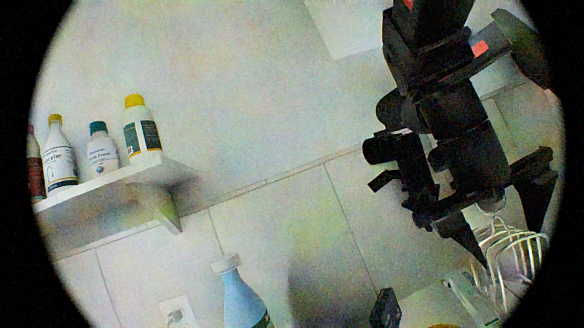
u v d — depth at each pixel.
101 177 0.358
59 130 0.449
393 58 0.230
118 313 0.476
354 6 0.717
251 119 0.609
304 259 0.541
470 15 0.762
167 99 0.602
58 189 0.402
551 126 0.692
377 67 0.674
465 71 0.354
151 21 0.650
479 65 0.339
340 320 0.517
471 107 0.206
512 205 0.613
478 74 0.705
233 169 0.578
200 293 0.506
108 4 0.654
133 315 0.480
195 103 0.606
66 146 0.439
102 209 0.497
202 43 0.646
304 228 0.557
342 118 0.631
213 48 0.645
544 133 0.681
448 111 0.213
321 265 0.541
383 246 0.562
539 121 0.689
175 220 0.518
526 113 0.688
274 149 0.597
